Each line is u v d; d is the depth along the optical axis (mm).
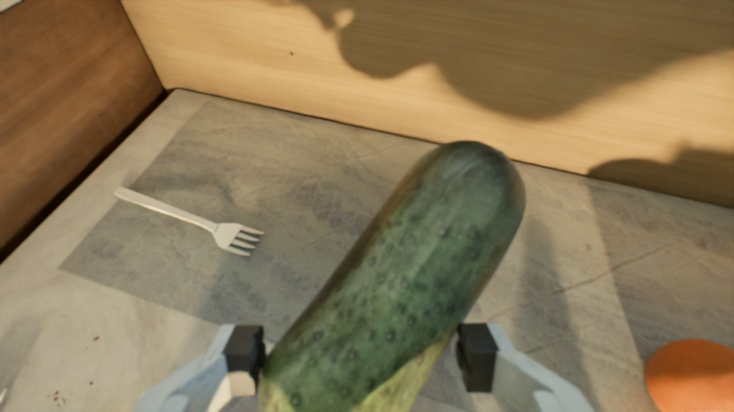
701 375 202
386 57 320
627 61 263
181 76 418
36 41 299
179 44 381
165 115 401
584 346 254
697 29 236
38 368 248
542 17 258
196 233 310
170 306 272
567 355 251
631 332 260
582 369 246
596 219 317
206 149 368
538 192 335
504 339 126
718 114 272
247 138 377
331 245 302
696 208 324
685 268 289
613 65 268
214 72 397
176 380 109
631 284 282
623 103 287
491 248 137
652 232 309
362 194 334
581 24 254
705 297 275
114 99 380
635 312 269
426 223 135
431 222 134
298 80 370
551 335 259
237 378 124
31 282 285
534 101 309
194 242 304
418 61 313
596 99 291
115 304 274
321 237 307
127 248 301
